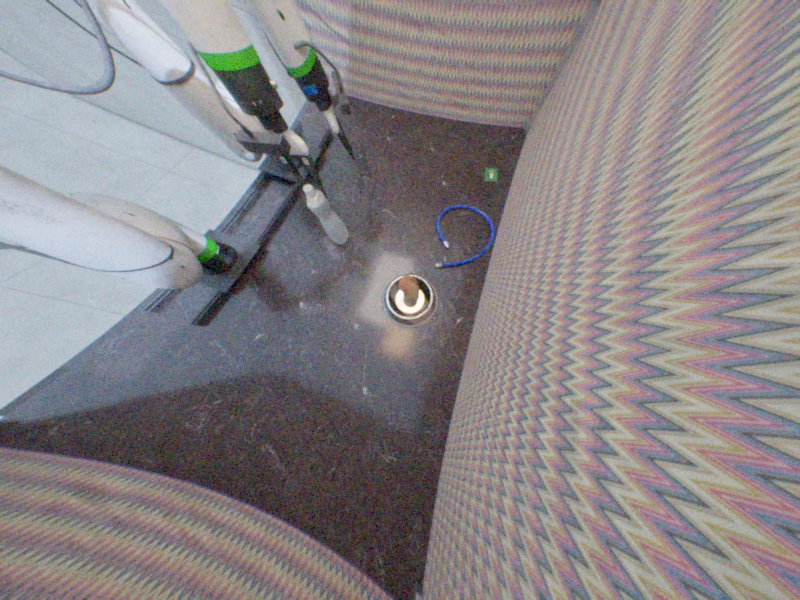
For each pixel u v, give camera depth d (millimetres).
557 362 252
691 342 155
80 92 452
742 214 164
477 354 564
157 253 537
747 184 170
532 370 294
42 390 727
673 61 296
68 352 1713
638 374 173
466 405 524
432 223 873
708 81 238
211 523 549
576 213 327
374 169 994
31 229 437
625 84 367
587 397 204
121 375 726
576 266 278
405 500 574
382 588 537
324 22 981
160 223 632
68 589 464
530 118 968
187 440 654
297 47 548
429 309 694
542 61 850
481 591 308
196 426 663
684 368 154
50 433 689
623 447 171
